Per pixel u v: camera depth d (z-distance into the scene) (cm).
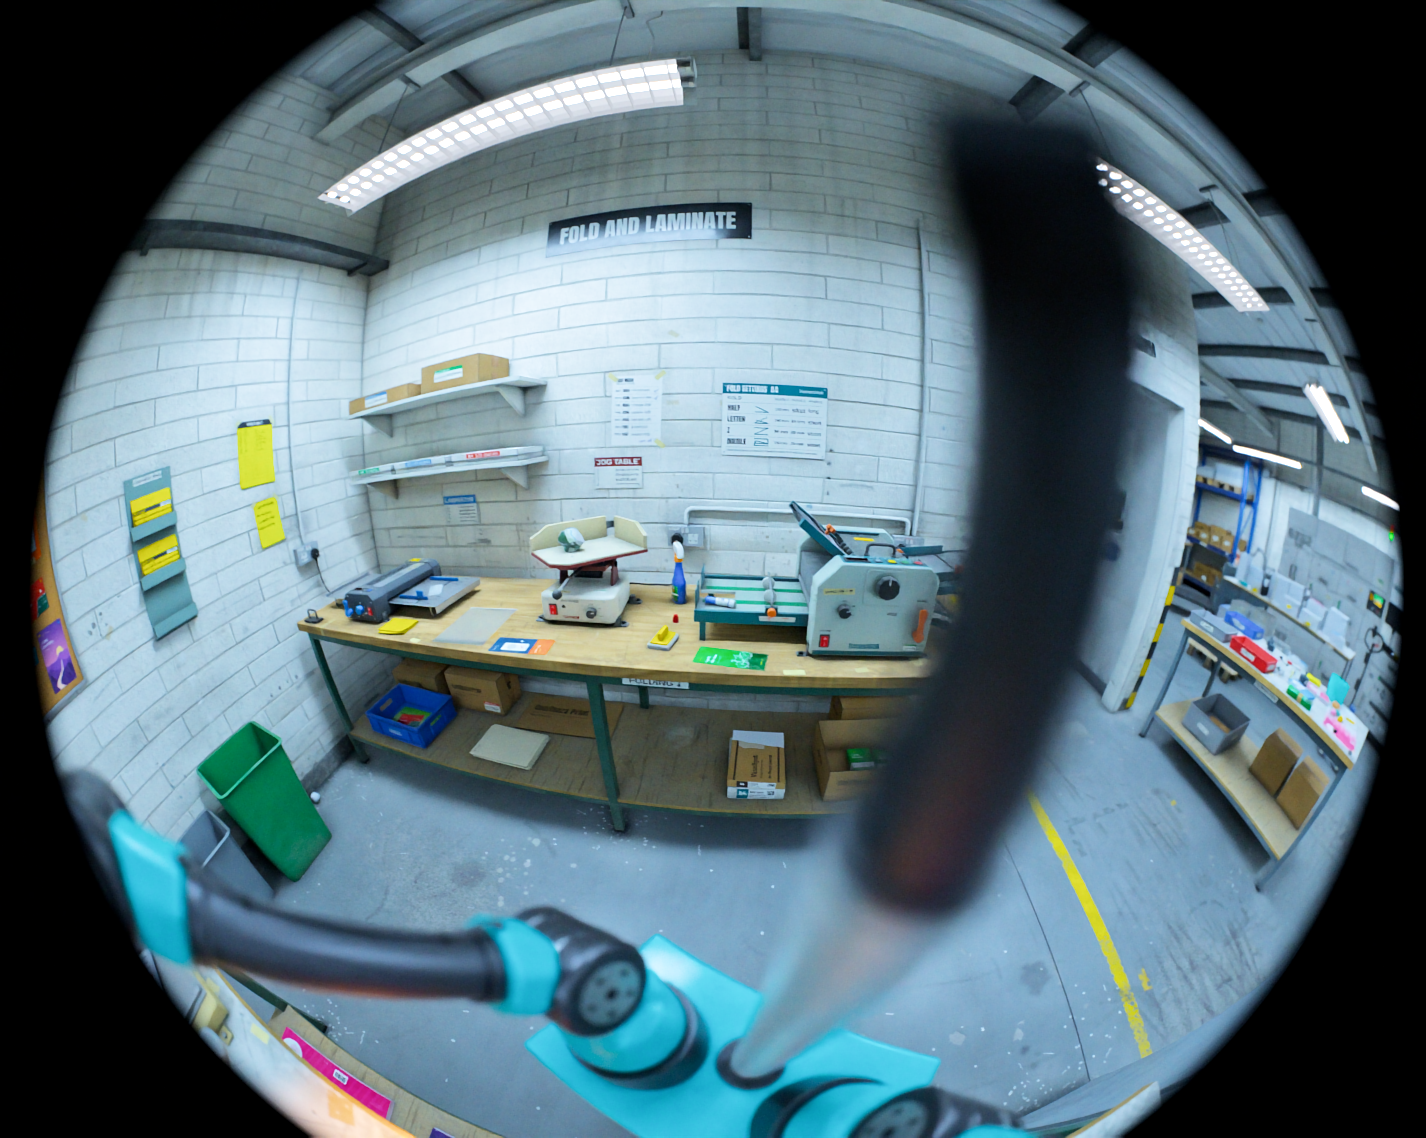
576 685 215.8
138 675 42.8
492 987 20.5
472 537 190.0
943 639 5.8
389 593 143.1
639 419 166.3
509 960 23.1
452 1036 57.8
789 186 122.8
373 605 133.2
